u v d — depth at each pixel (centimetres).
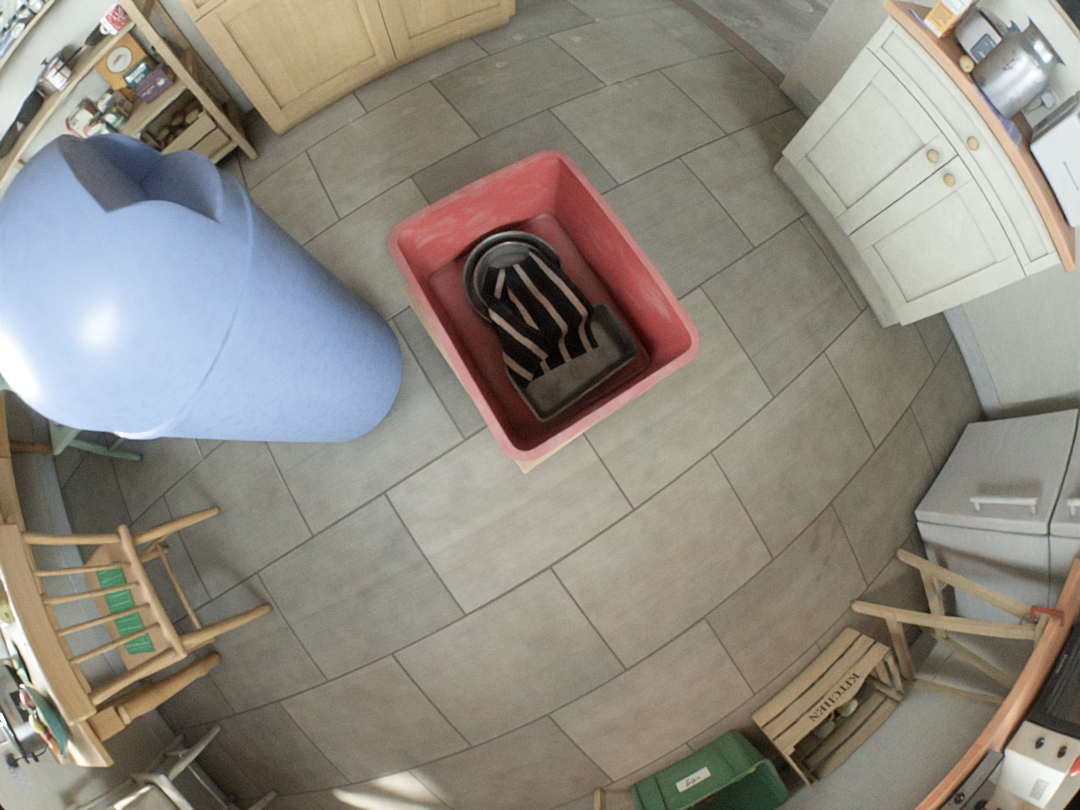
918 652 94.5
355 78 127.3
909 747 59.4
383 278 123.8
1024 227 46.8
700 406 118.2
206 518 109.5
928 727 60.0
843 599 106.9
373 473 113.9
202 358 40.8
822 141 99.8
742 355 121.0
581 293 78.8
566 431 61.0
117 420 33.2
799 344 122.1
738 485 114.3
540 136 133.7
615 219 67.0
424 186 129.7
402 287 85.5
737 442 116.5
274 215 128.2
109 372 28.1
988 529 71.5
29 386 20.9
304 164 132.0
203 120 101.2
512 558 110.5
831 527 111.6
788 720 85.4
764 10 158.5
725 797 87.4
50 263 19.0
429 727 99.6
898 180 81.3
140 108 81.3
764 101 141.4
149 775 48.1
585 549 111.1
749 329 122.6
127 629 60.0
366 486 113.2
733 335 122.1
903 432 117.2
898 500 112.8
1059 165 29.4
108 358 27.4
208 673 98.2
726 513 112.9
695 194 130.6
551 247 81.7
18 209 15.0
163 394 37.2
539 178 74.9
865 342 122.8
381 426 116.2
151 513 108.3
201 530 108.6
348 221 127.4
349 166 131.5
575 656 105.2
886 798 46.8
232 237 41.8
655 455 115.7
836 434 117.0
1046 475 54.9
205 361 41.5
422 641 105.4
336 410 85.4
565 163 69.0
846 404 118.7
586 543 111.5
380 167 131.2
